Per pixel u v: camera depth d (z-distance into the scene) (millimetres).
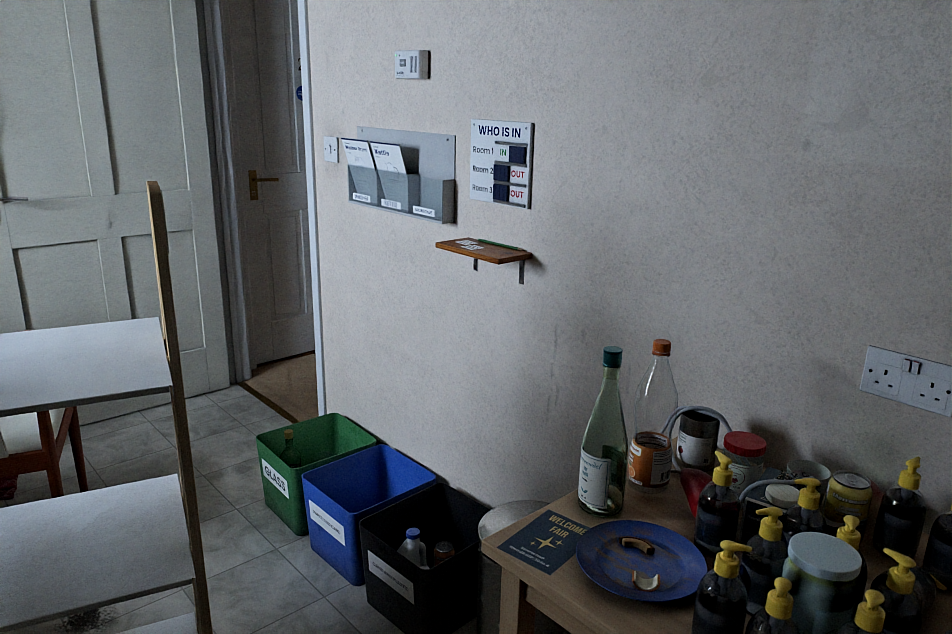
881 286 1219
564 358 1811
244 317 3578
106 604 1347
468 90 1889
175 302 3295
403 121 2123
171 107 3081
